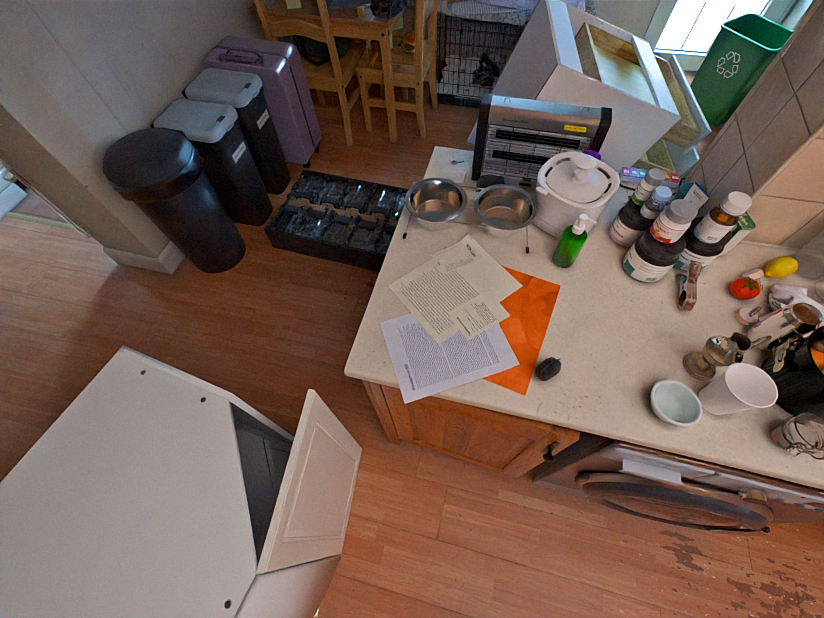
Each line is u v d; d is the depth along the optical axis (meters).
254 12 2.181
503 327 0.946
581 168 0.946
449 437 1.253
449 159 1.406
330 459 1.199
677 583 1.425
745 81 2.454
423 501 1.575
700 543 1.485
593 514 1.539
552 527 1.519
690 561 1.457
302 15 2.131
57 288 2.152
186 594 0.785
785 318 0.819
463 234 1.098
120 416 0.971
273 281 2.142
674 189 1.304
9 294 2.139
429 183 1.090
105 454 0.926
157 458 0.918
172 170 1.616
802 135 0.832
